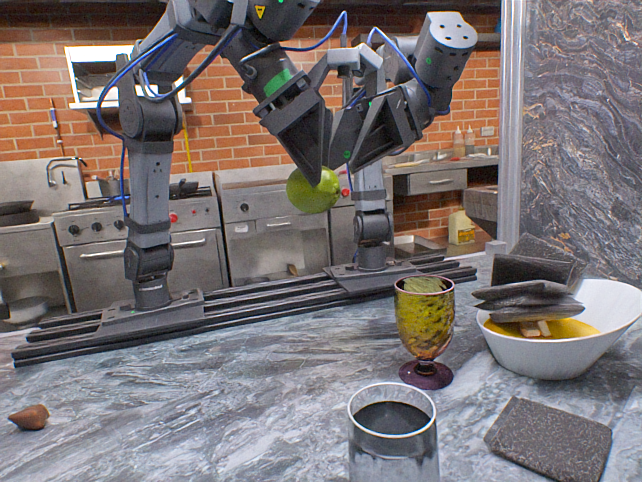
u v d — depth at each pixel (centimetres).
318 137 46.2
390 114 48.5
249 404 53.4
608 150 83.4
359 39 281.6
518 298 53.3
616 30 78.5
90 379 63.3
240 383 58.9
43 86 252.3
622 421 44.7
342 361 62.3
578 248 93.3
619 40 78.2
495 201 133.2
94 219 203.8
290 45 286.6
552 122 95.4
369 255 89.8
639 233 79.6
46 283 267.4
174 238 215.9
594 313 58.0
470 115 335.0
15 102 249.8
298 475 41.0
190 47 56.1
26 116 252.8
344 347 67.0
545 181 99.7
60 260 206.0
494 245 109.1
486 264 104.3
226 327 78.1
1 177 245.4
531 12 96.7
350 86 81.3
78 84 230.7
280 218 230.1
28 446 48.5
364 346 66.8
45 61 249.8
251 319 79.2
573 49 87.7
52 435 50.2
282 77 46.1
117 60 62.2
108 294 212.5
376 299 86.6
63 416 54.3
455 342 65.3
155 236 73.5
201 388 58.4
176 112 67.0
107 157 269.6
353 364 61.1
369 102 53.4
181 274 220.6
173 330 75.8
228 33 44.1
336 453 43.5
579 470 37.0
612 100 81.1
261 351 67.9
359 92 68.5
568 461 38.1
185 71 271.7
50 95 254.2
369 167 85.4
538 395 50.4
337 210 239.6
